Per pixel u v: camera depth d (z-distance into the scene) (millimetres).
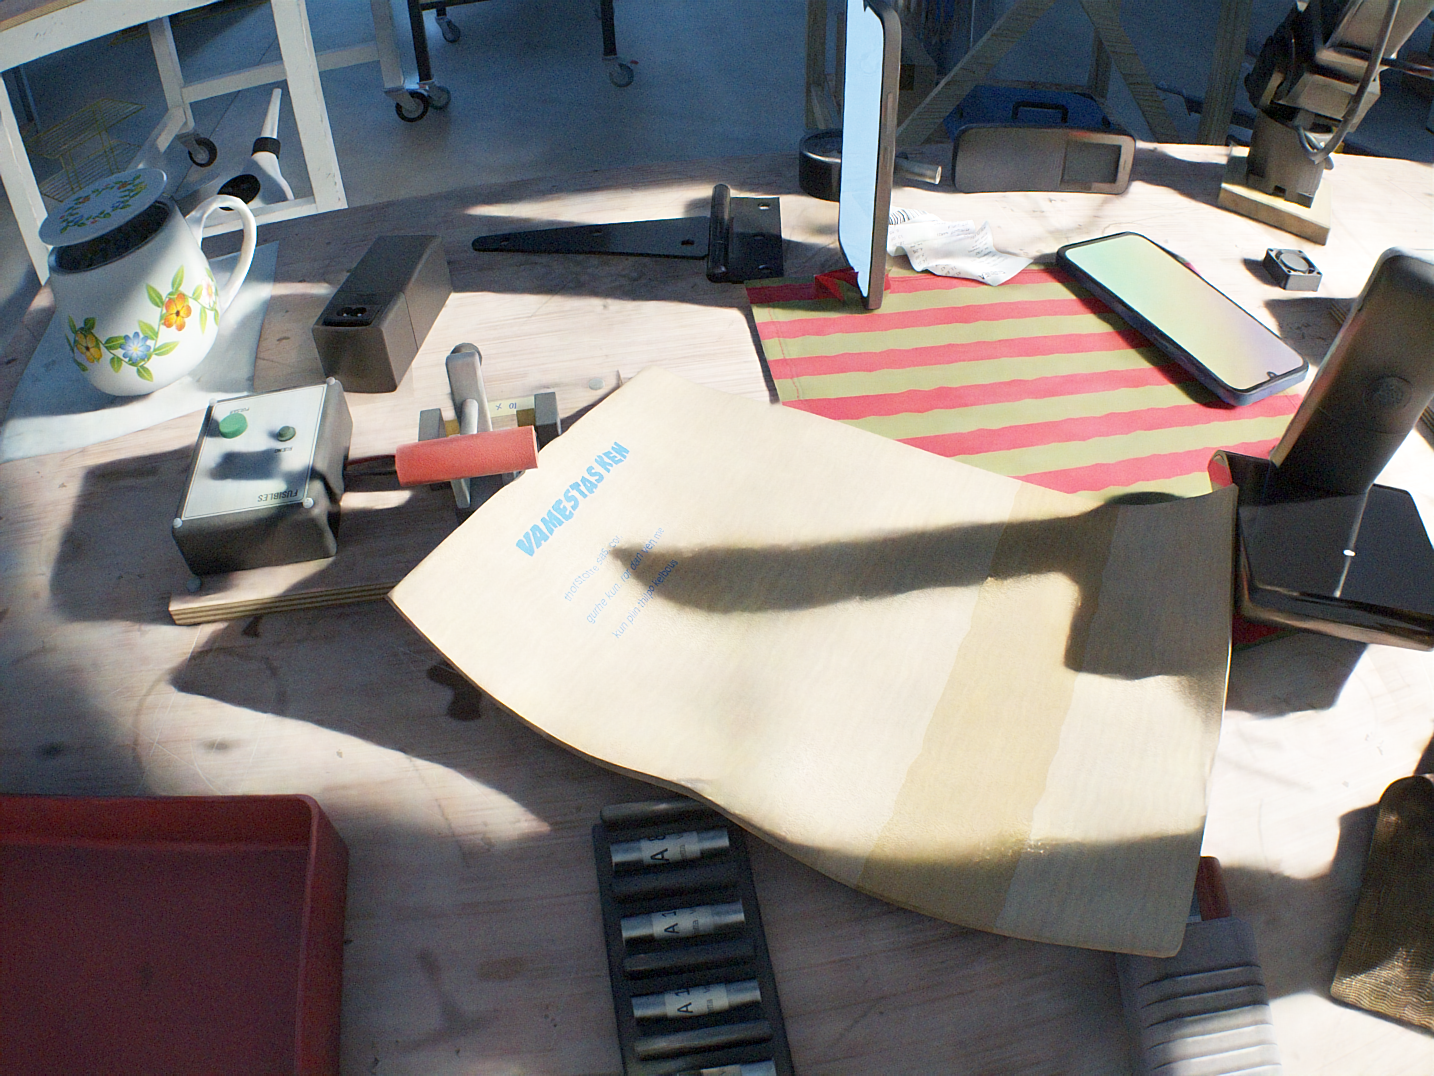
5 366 555
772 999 285
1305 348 522
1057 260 569
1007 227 611
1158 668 361
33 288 2193
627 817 321
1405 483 441
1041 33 3165
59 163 2821
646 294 560
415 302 514
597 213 630
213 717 367
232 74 2420
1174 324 515
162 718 366
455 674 382
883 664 375
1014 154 623
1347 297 565
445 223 632
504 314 552
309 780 348
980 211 625
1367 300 304
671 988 288
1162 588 383
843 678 372
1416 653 366
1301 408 369
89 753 352
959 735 352
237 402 439
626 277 574
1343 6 448
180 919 301
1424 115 2975
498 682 346
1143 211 632
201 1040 269
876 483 443
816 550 417
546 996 292
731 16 3229
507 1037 282
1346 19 433
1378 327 303
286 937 299
